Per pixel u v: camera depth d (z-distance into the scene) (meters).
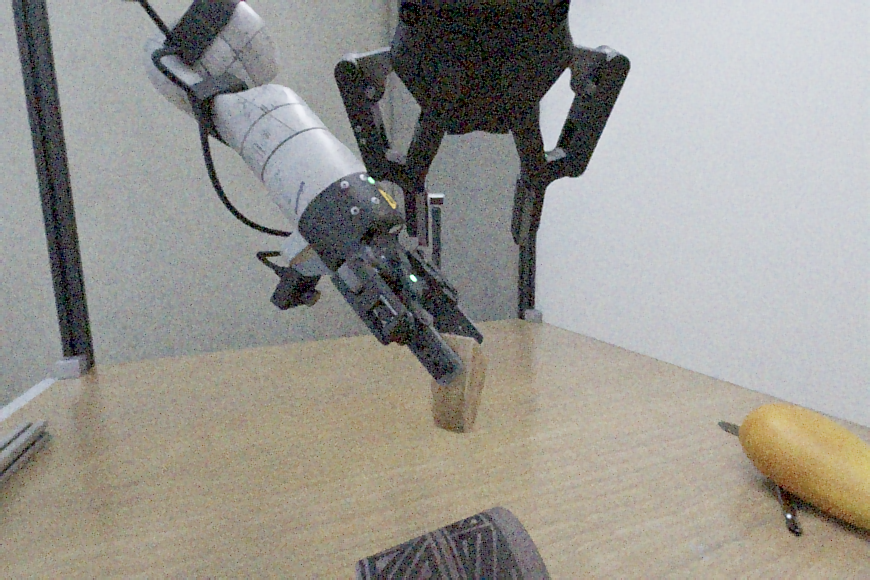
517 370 0.848
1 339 1.908
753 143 0.706
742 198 0.728
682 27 0.808
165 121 2.062
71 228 0.836
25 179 1.871
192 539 0.393
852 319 0.602
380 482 0.478
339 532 0.400
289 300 0.339
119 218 2.035
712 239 0.781
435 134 0.199
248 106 0.307
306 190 0.297
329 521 0.415
